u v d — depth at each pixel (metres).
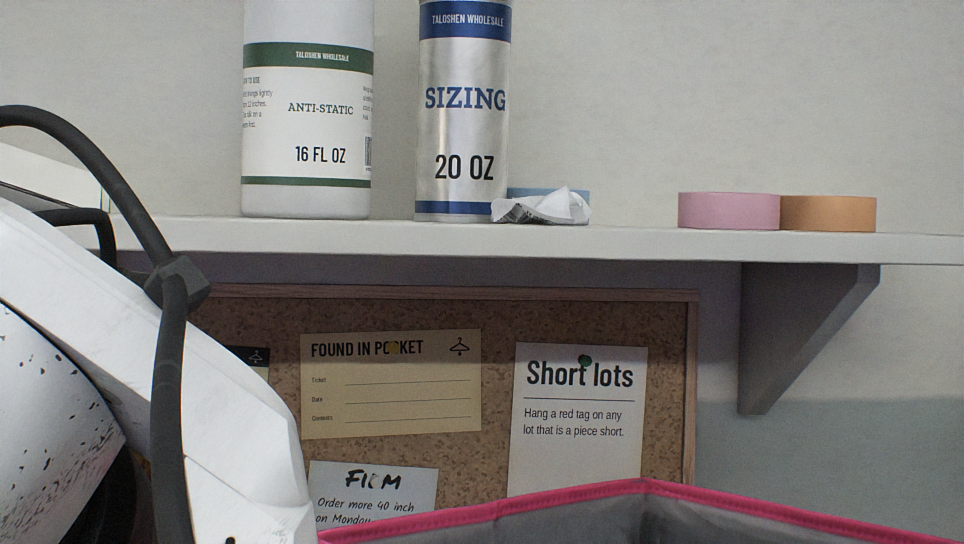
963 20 1.083
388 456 0.974
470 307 0.984
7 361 0.287
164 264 0.299
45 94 0.916
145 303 0.300
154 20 0.932
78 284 0.295
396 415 0.973
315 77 0.806
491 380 0.990
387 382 0.970
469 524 0.713
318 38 0.806
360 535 0.662
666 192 1.028
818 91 1.055
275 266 0.958
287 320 0.952
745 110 1.041
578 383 1.006
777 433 1.059
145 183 0.934
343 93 0.815
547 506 0.758
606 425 1.012
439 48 0.856
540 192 0.906
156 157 0.936
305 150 0.806
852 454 1.076
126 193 0.314
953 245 0.841
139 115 0.932
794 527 0.740
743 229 0.883
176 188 0.940
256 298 0.946
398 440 0.975
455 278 0.991
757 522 0.757
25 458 0.294
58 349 0.303
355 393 0.965
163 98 0.935
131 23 0.928
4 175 0.717
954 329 1.093
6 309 0.289
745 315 1.036
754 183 1.046
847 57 1.060
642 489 0.812
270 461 0.293
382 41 0.970
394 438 0.974
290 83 0.804
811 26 1.052
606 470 1.014
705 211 0.889
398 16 0.973
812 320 0.929
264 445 0.294
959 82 1.085
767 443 1.057
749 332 1.029
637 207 1.023
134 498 0.355
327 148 0.811
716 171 1.037
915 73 1.075
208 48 0.941
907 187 1.078
